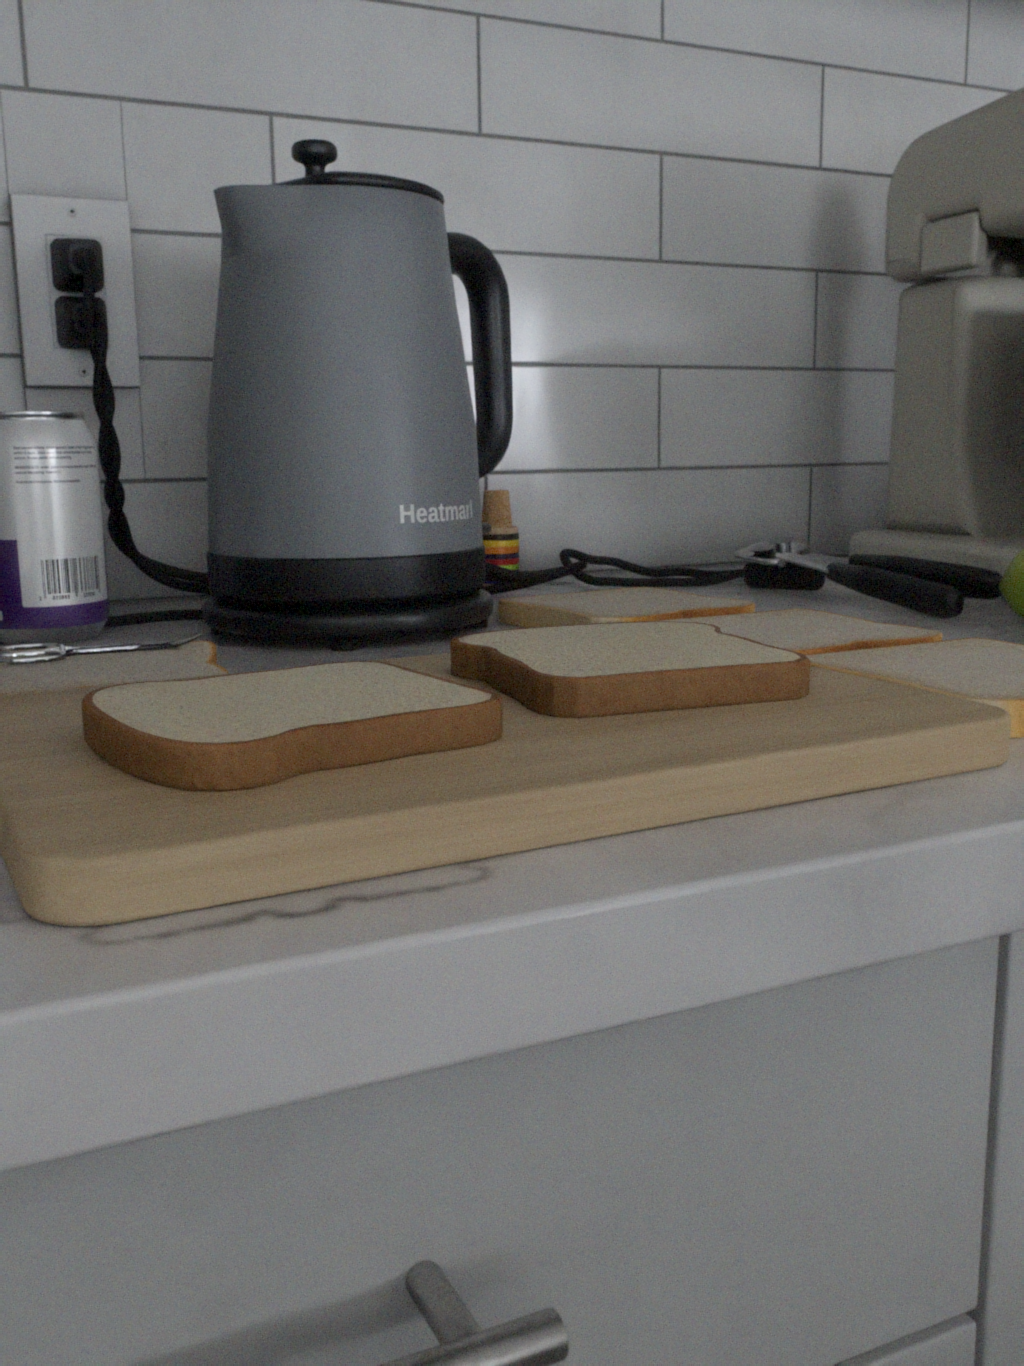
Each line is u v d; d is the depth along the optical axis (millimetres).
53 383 802
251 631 647
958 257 870
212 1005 248
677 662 423
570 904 283
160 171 818
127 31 796
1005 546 813
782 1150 380
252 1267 310
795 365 1055
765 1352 391
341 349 623
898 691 436
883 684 449
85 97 793
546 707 404
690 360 1011
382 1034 266
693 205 990
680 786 338
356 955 260
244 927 272
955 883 332
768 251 1026
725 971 303
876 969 385
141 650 567
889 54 1046
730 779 346
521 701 422
